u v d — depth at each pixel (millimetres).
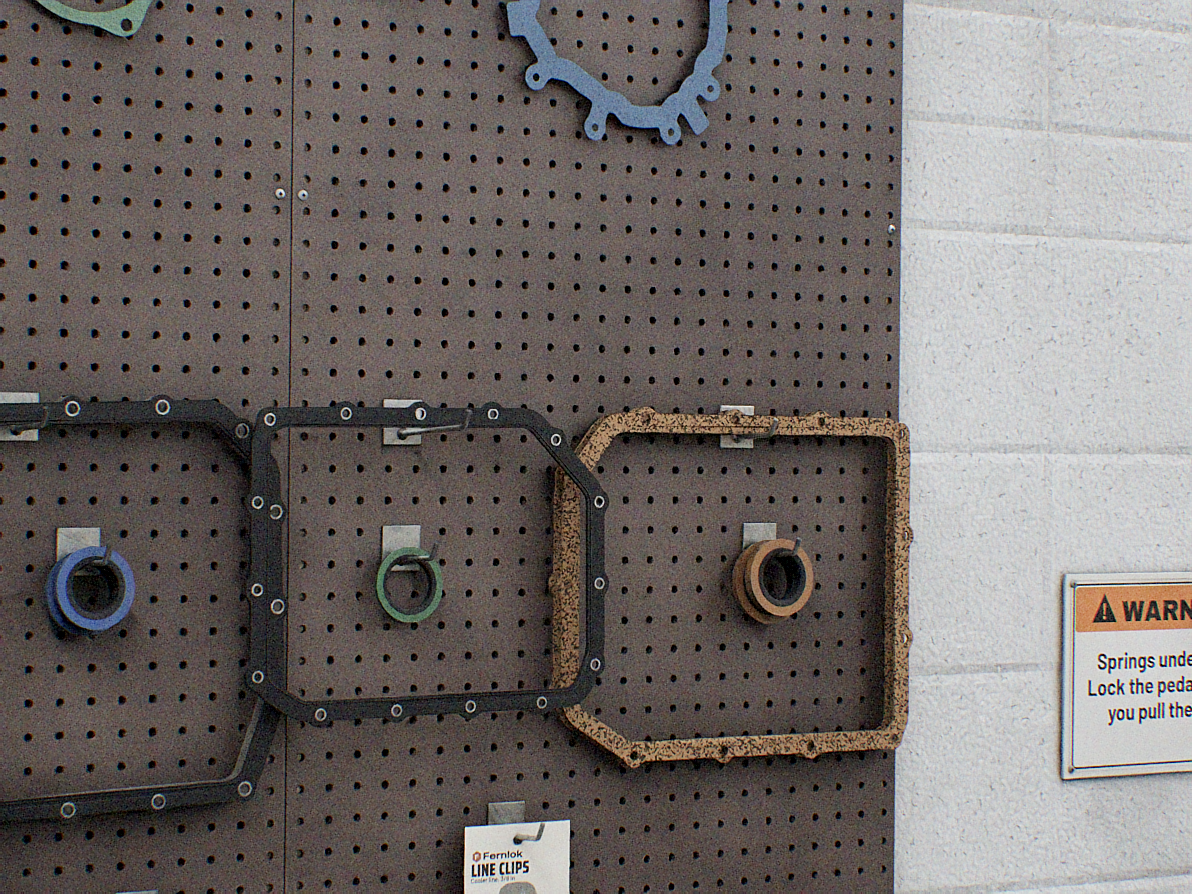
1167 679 2962
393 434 2485
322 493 2453
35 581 2322
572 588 2551
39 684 2325
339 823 2463
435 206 2507
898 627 2737
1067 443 2901
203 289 2396
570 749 2581
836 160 2727
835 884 2731
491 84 2535
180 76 2384
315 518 2450
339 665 2462
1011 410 2864
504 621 2545
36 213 2321
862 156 2742
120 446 2359
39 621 2324
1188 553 2985
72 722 2339
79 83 2339
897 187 2764
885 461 2758
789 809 2704
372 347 2477
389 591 2486
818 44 2715
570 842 2581
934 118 2813
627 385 2609
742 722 2676
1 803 2281
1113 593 2924
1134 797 2949
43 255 2324
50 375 2328
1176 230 2974
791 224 2701
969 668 2839
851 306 2737
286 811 2438
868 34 2745
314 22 2447
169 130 2379
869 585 2750
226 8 2405
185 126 2387
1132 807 2948
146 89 2369
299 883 2450
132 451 2365
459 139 2519
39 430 2323
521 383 2552
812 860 2717
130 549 2364
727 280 2664
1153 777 2962
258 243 2421
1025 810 2876
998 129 2855
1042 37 2881
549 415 2567
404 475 2493
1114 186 2931
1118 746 2929
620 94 2590
